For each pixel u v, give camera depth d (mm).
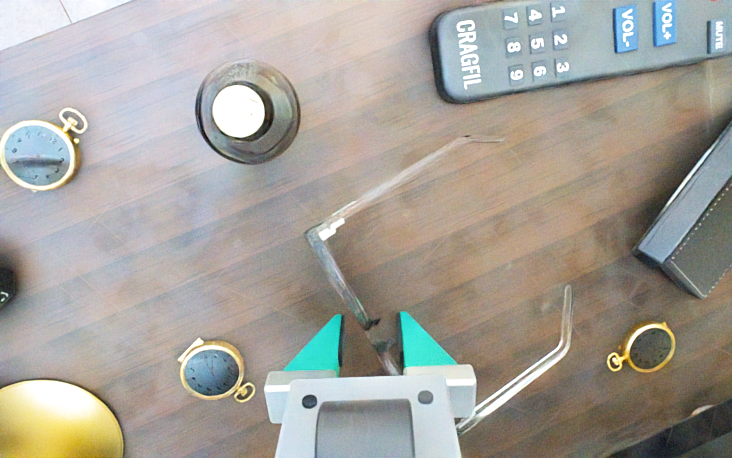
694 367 321
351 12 243
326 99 250
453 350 291
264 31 239
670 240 265
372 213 266
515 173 274
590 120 274
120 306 256
